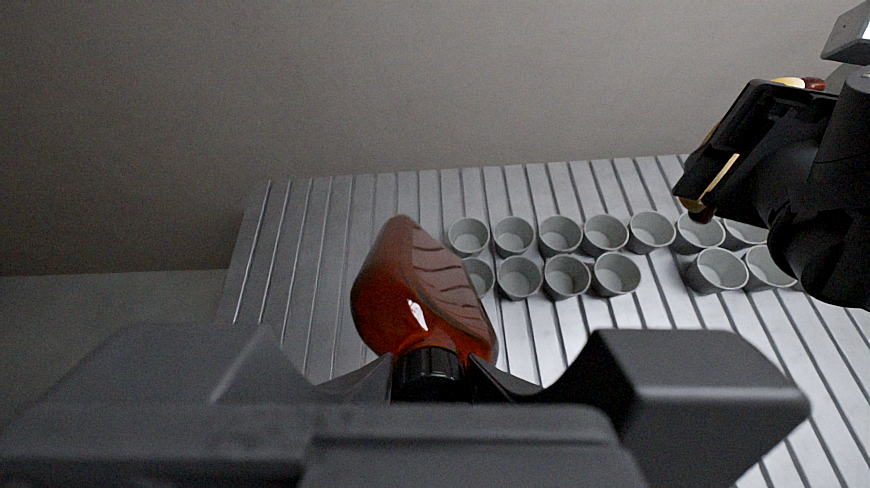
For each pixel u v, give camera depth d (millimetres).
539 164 774
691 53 699
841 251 169
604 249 603
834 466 485
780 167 225
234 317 642
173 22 631
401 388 120
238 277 682
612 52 694
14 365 1484
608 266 628
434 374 120
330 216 740
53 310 1600
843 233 170
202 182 1053
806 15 635
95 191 1087
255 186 794
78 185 1058
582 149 946
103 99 778
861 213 157
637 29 654
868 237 160
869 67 156
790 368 544
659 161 759
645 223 658
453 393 121
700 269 573
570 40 671
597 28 651
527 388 86
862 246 163
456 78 743
